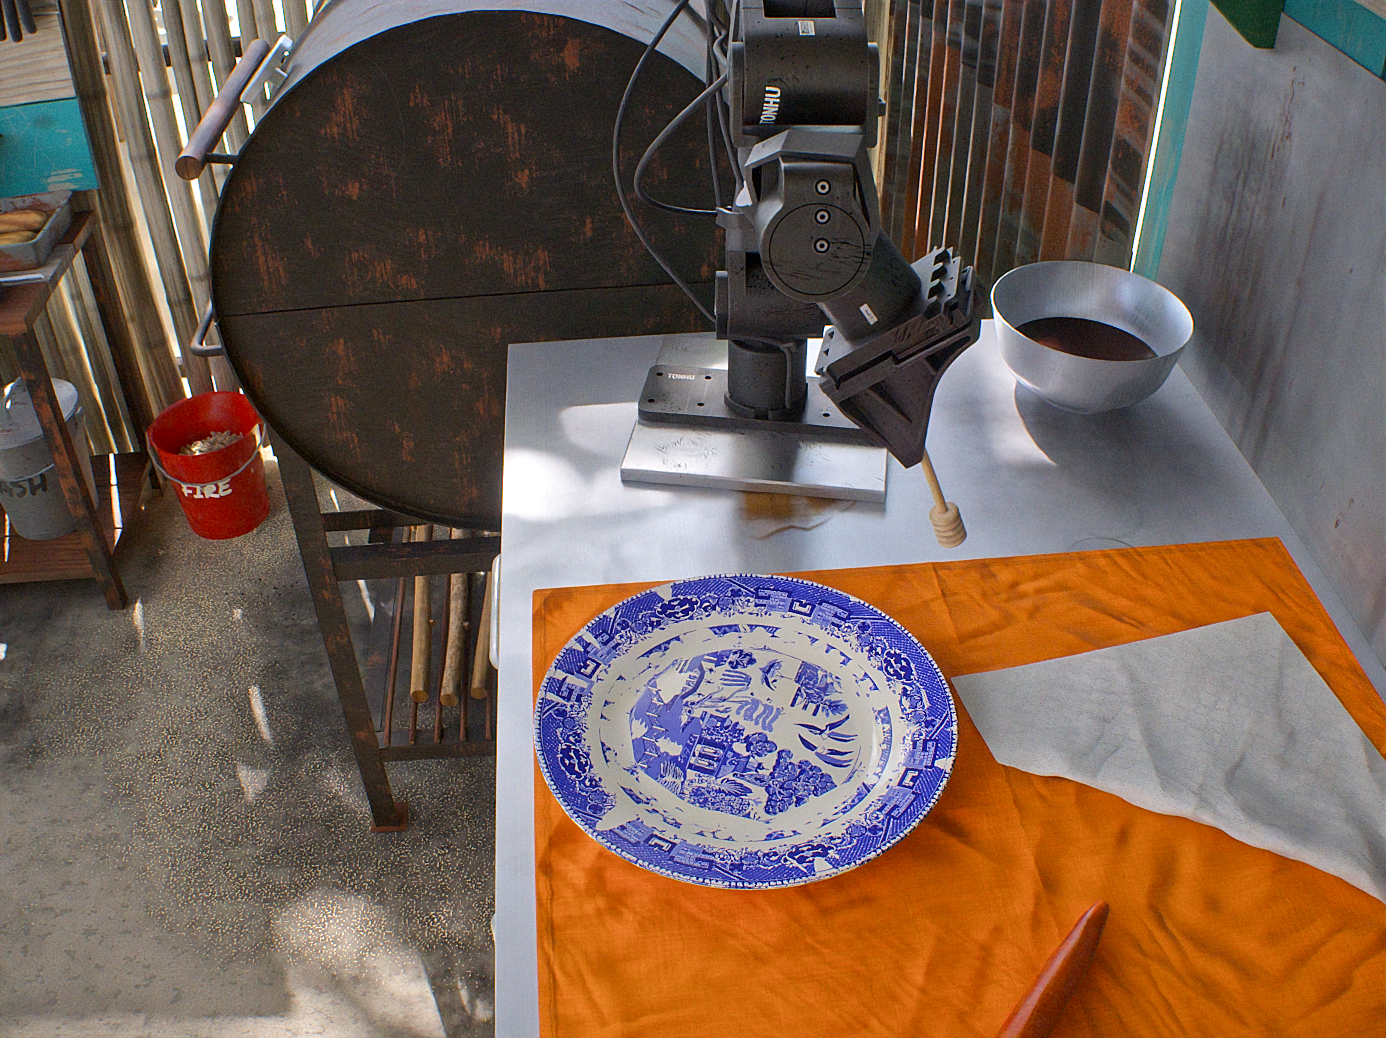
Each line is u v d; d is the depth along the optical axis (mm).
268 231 1178
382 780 1740
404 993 1597
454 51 1089
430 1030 1556
